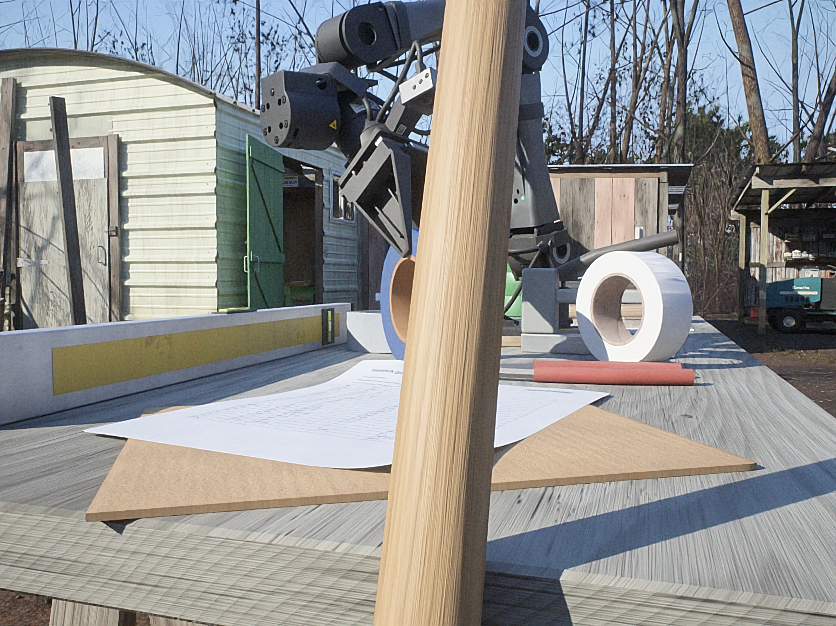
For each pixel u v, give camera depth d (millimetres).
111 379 509
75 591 267
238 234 6340
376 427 402
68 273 2781
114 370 512
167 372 574
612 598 208
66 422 431
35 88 6511
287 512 266
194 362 610
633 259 691
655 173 7811
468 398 208
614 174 7940
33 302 6542
